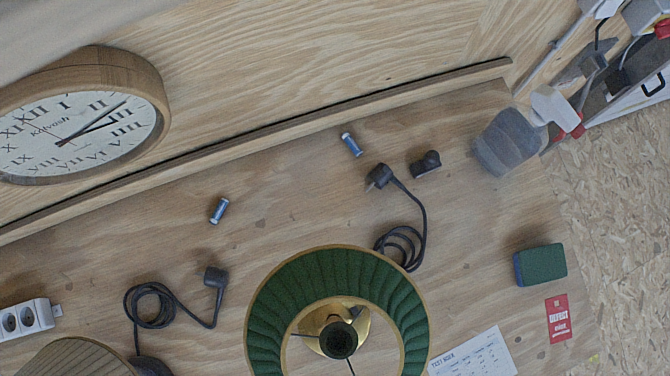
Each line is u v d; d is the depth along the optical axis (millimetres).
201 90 550
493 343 750
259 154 816
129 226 785
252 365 450
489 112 840
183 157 751
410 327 420
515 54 814
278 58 543
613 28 813
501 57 808
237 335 750
